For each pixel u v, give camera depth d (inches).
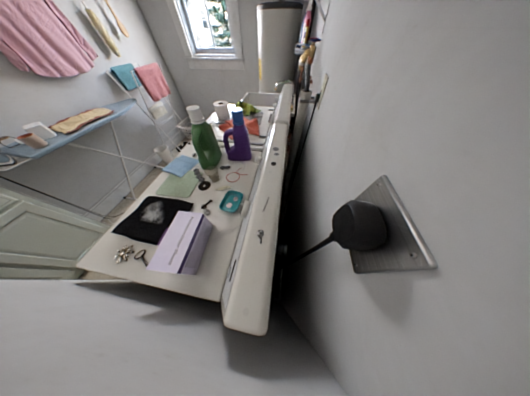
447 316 3.73
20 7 34.47
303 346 11.93
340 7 17.71
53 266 38.49
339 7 18.17
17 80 36.92
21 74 37.36
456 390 3.37
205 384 5.94
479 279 3.26
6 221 30.41
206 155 25.04
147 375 5.77
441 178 4.31
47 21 38.51
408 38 6.29
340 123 12.84
